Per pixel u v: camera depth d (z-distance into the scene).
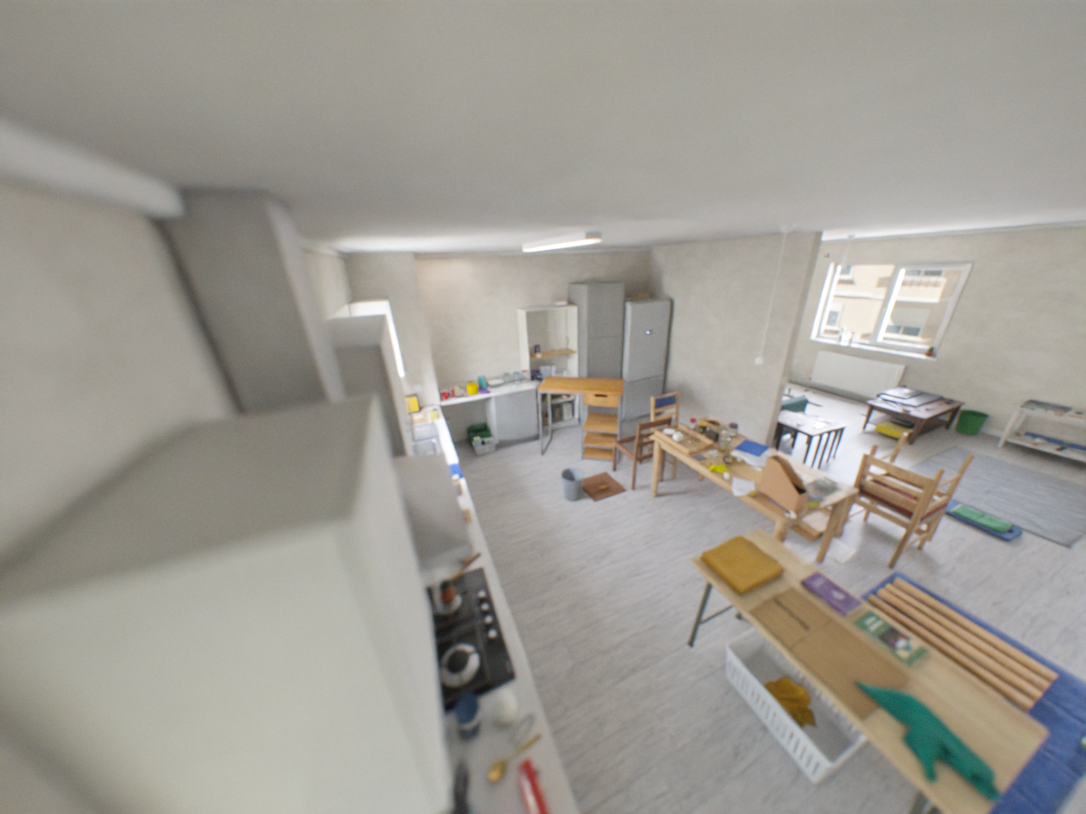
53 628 0.306
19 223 0.424
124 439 0.509
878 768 1.700
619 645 2.288
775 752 1.769
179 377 0.654
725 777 1.692
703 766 1.731
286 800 0.484
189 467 0.501
